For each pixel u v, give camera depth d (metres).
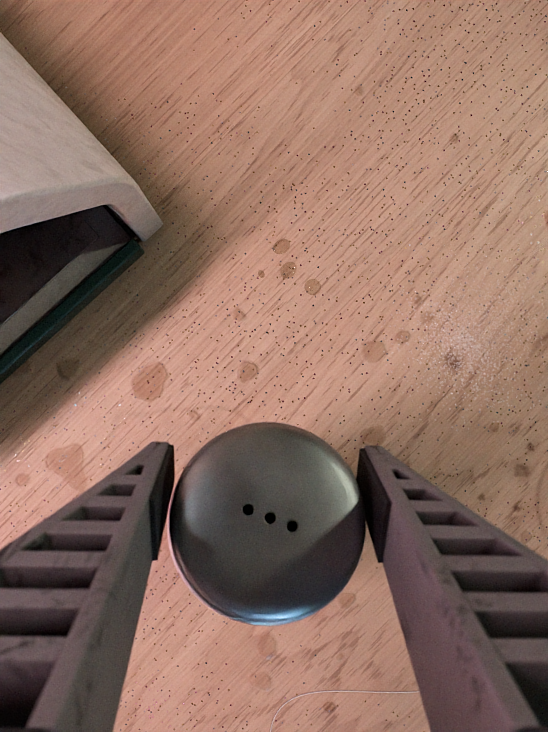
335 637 0.250
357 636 0.250
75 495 0.247
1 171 0.145
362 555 0.249
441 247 0.246
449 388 0.248
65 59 0.243
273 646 0.250
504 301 0.247
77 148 0.172
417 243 0.246
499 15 0.244
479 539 0.083
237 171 0.245
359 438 0.248
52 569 0.073
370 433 0.248
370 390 0.248
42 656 0.057
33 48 0.243
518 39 0.245
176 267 0.245
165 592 0.249
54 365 0.246
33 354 0.246
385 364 0.247
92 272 0.236
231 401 0.247
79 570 0.073
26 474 0.247
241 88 0.244
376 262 0.246
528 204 0.246
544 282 0.247
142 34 0.243
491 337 0.248
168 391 0.247
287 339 0.247
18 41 0.243
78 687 0.055
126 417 0.247
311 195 0.245
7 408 0.246
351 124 0.245
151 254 0.245
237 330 0.246
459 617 0.065
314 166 0.245
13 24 0.242
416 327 0.247
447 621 0.067
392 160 0.245
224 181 0.245
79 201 0.170
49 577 0.073
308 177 0.245
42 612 0.065
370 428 0.248
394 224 0.246
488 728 0.055
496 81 0.245
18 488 0.247
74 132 0.176
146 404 0.247
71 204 0.168
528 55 0.245
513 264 0.247
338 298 0.247
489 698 0.055
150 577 0.249
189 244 0.245
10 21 0.242
